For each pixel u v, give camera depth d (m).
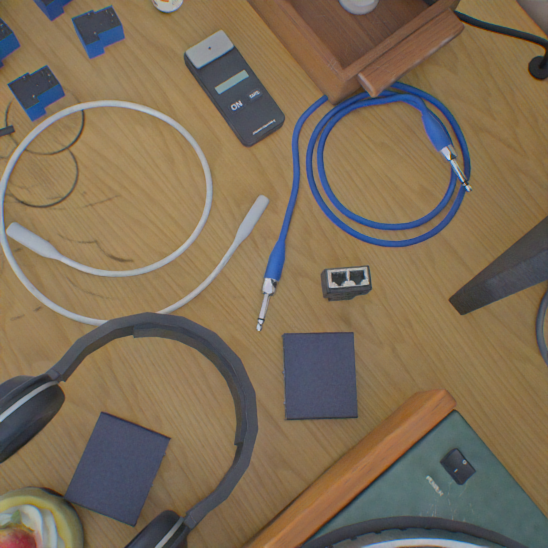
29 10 0.610
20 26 0.607
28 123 0.592
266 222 0.595
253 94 0.597
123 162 0.593
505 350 0.594
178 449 0.554
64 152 0.590
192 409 0.561
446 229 0.609
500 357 0.592
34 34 0.606
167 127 0.602
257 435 0.562
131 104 0.597
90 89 0.602
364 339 0.584
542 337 0.592
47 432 0.548
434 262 0.602
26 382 0.489
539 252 0.432
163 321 0.536
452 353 0.589
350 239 0.599
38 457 0.544
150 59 0.612
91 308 0.568
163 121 0.603
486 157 0.624
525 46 0.648
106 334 0.526
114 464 0.527
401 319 0.590
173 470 0.551
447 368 0.586
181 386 0.563
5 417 0.472
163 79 0.610
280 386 0.571
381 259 0.598
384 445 0.485
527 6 0.682
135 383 0.560
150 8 0.621
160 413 0.558
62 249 0.575
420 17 0.592
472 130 0.628
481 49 0.643
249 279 0.584
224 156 0.602
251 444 0.523
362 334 0.585
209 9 0.626
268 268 0.576
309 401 0.549
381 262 0.598
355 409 0.551
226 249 0.587
